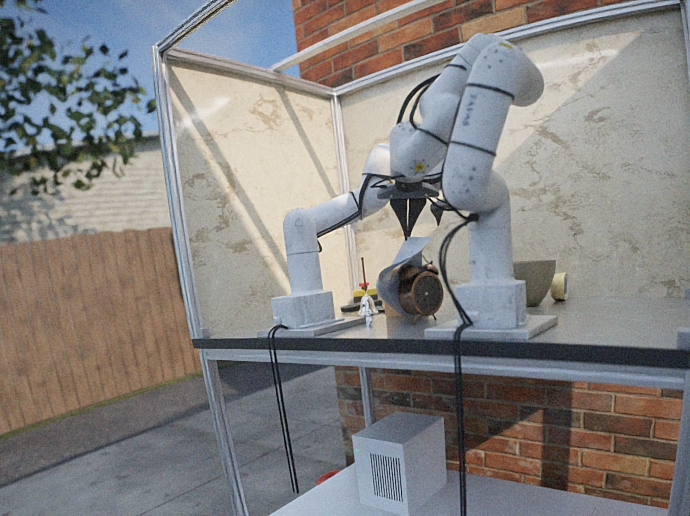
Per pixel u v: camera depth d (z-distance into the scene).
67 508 2.327
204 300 1.337
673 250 1.166
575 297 1.351
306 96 1.534
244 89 1.323
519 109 1.283
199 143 1.237
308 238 1.069
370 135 1.614
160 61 1.060
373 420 2.020
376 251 1.768
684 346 0.596
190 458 2.880
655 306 1.045
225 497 2.309
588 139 1.199
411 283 1.020
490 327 0.810
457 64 0.711
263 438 3.099
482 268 0.817
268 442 3.015
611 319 0.895
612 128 1.149
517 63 0.595
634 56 1.038
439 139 0.762
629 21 1.006
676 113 1.033
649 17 0.971
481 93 0.624
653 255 1.204
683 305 1.037
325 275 1.739
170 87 1.128
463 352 0.817
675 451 1.470
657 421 1.483
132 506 2.296
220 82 1.250
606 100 1.129
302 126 1.542
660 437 1.491
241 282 1.436
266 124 1.417
